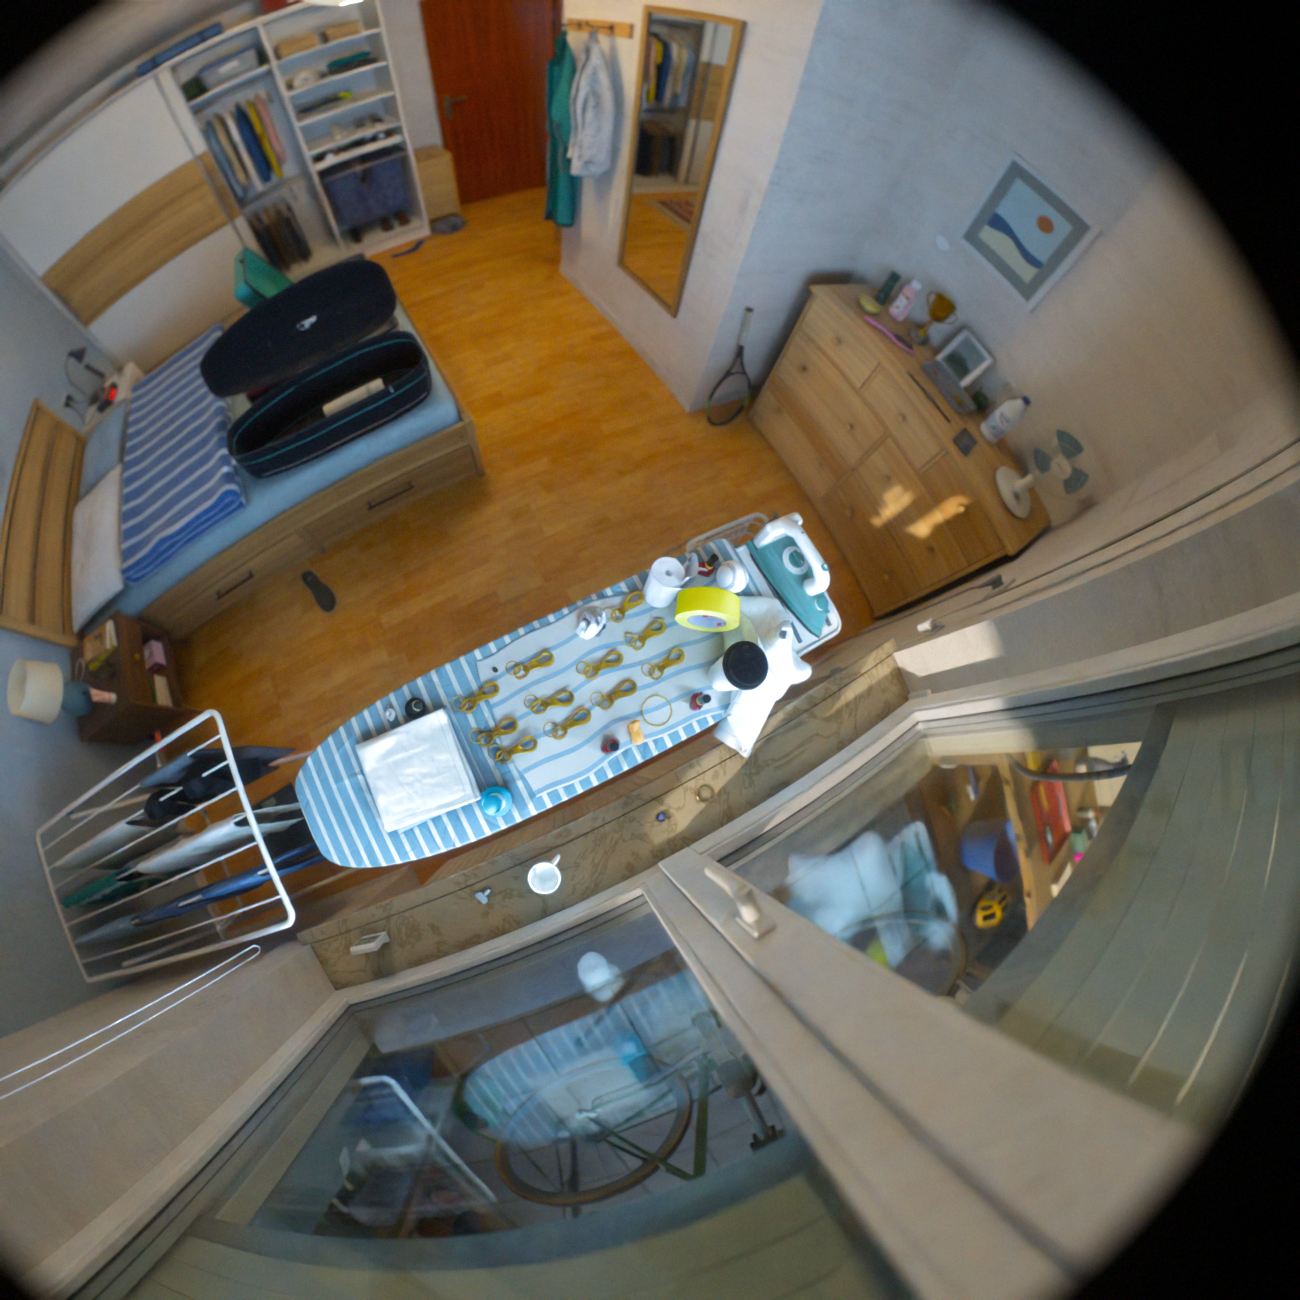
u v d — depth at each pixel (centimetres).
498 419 204.3
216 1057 44.8
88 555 132.0
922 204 70.9
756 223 95.8
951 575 130.9
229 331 112.5
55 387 127.1
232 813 174.9
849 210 88.3
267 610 190.0
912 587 153.9
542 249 231.6
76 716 128.5
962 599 103.3
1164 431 36.6
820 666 162.5
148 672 153.3
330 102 106.6
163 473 140.3
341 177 167.8
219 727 91.0
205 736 180.6
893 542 154.0
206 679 185.1
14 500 101.8
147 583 142.7
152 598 150.1
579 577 190.2
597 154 114.3
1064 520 95.2
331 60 83.4
